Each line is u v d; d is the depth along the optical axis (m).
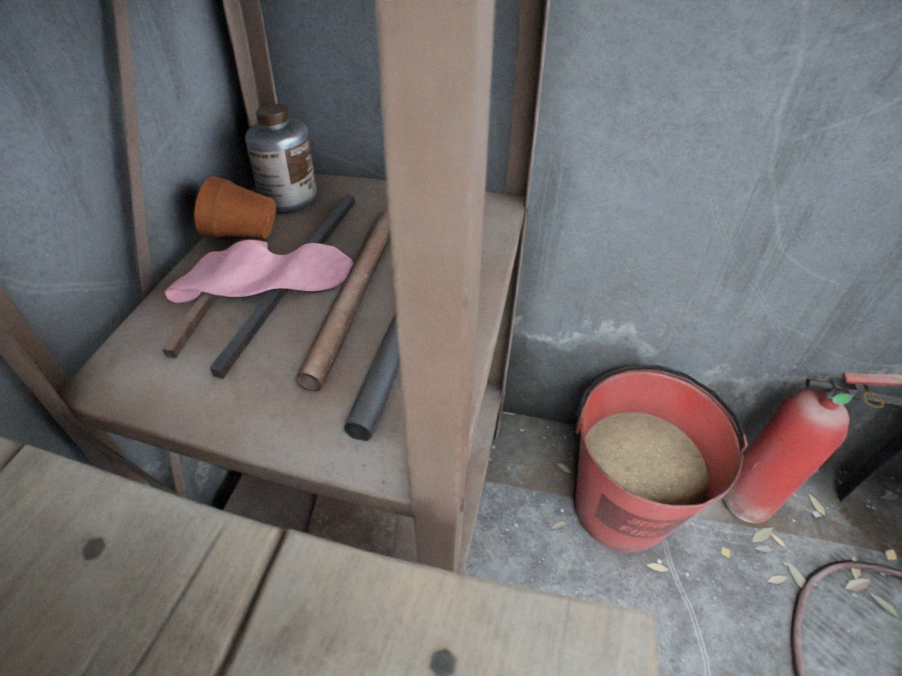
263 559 0.230
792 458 0.780
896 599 0.815
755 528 0.914
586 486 0.841
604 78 0.638
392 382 0.467
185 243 0.681
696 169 0.684
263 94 0.723
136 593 0.215
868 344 0.791
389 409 0.458
